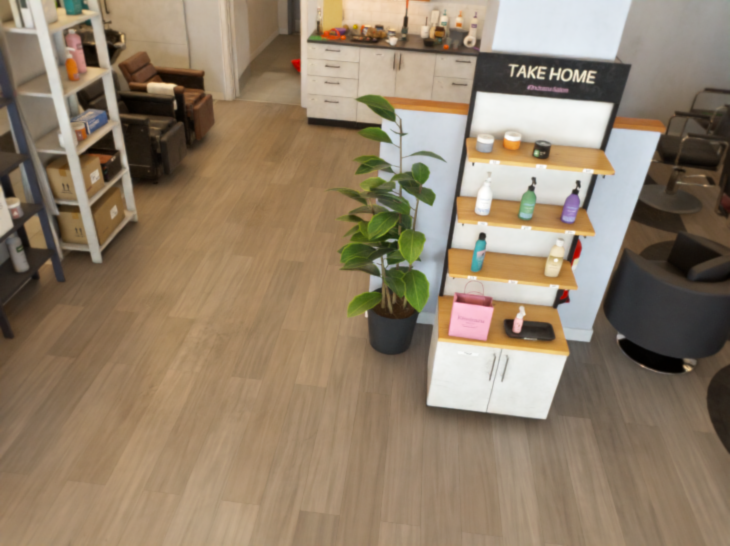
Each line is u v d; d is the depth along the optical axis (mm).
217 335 3584
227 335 3589
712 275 3197
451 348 2875
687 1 6016
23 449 2829
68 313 3679
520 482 2826
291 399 3187
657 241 4831
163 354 3422
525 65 2410
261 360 3424
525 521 2656
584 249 3374
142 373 3287
